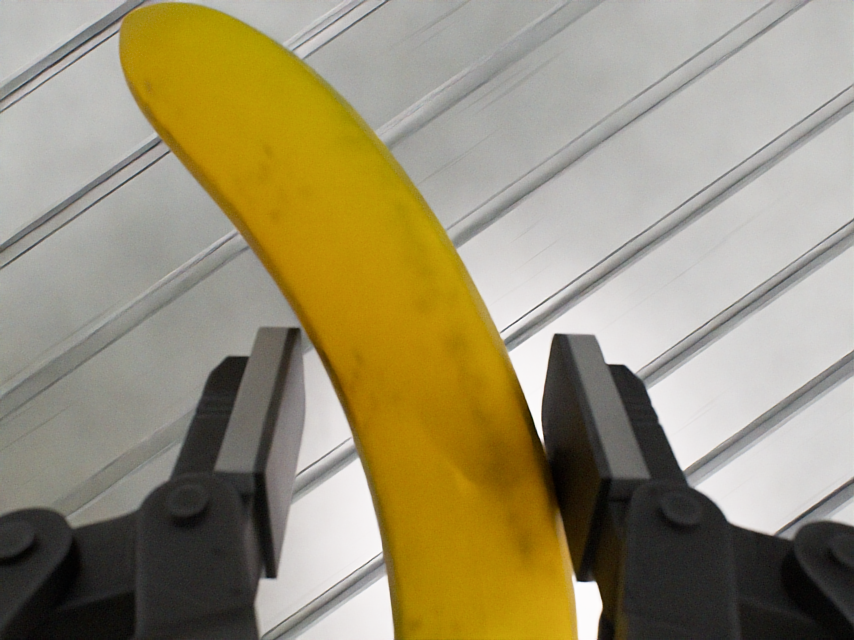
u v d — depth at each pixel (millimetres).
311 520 347
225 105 118
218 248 345
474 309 117
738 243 352
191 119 120
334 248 116
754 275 354
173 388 337
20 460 335
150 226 330
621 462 98
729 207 350
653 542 86
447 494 112
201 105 119
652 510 90
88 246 329
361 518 349
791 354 358
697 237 350
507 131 339
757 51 345
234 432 101
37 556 81
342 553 350
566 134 341
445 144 337
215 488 91
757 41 344
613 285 349
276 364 114
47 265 328
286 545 347
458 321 116
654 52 341
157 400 337
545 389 133
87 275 330
